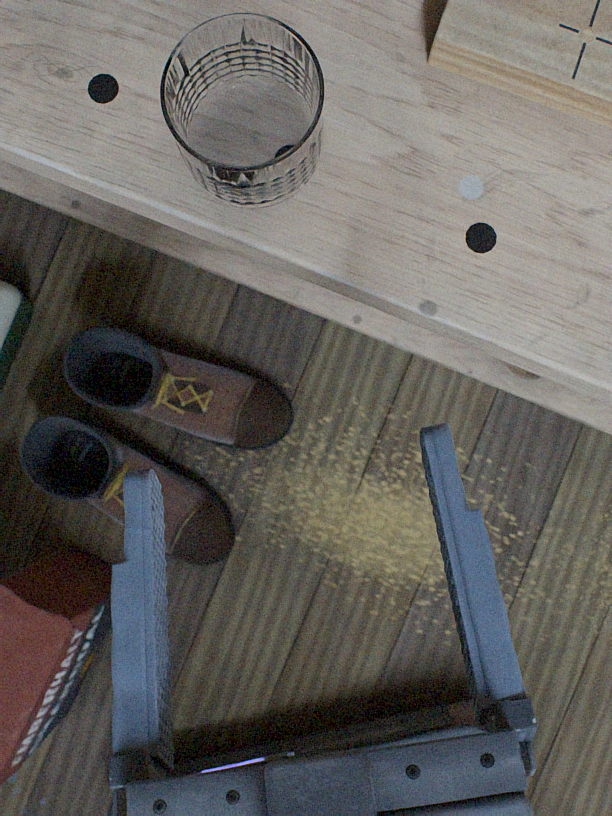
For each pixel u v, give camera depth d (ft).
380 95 1.823
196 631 4.646
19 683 3.478
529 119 1.822
